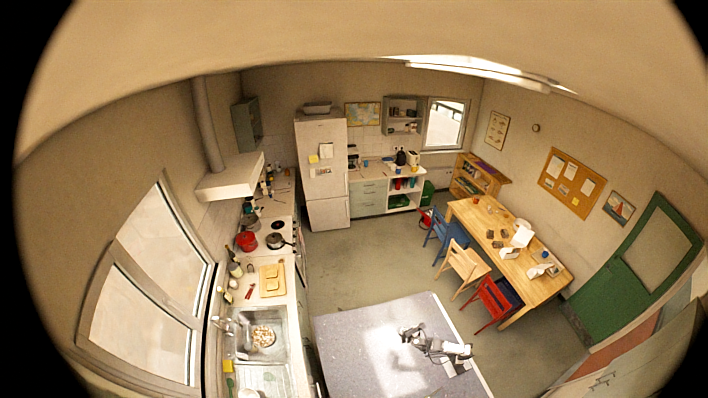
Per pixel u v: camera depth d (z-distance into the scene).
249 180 1.382
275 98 2.621
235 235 1.932
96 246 0.331
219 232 1.583
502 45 0.239
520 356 1.543
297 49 0.545
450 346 0.874
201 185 1.305
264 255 1.798
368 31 0.284
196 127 1.311
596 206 1.671
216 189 1.302
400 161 3.407
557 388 0.900
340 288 2.493
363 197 3.285
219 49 0.275
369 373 1.096
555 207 2.297
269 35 0.251
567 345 1.453
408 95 3.093
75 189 0.251
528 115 2.520
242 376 0.847
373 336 1.359
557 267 1.806
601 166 1.565
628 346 0.890
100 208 0.391
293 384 0.879
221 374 0.801
